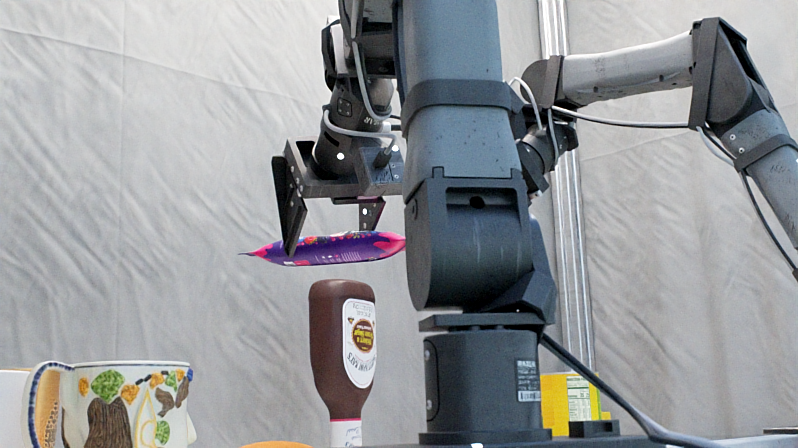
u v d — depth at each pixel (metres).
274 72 1.337
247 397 1.219
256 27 1.332
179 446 0.729
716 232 1.527
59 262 1.072
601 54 1.113
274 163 0.945
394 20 0.573
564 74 1.136
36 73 1.096
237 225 1.255
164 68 1.214
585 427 0.482
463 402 0.452
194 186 1.212
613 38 1.735
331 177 0.909
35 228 1.061
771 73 1.495
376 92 0.847
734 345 1.483
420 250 0.502
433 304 0.492
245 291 1.245
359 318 1.169
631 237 1.659
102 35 1.158
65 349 1.058
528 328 0.502
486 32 0.527
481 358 0.454
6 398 0.719
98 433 0.689
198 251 1.198
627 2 1.718
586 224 1.728
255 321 1.246
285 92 1.345
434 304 0.492
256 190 1.283
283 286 1.282
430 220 0.482
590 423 0.484
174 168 1.195
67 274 1.075
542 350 1.663
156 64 1.206
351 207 1.401
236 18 1.315
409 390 1.408
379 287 1.398
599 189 1.720
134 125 1.164
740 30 1.537
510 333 0.460
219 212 1.237
